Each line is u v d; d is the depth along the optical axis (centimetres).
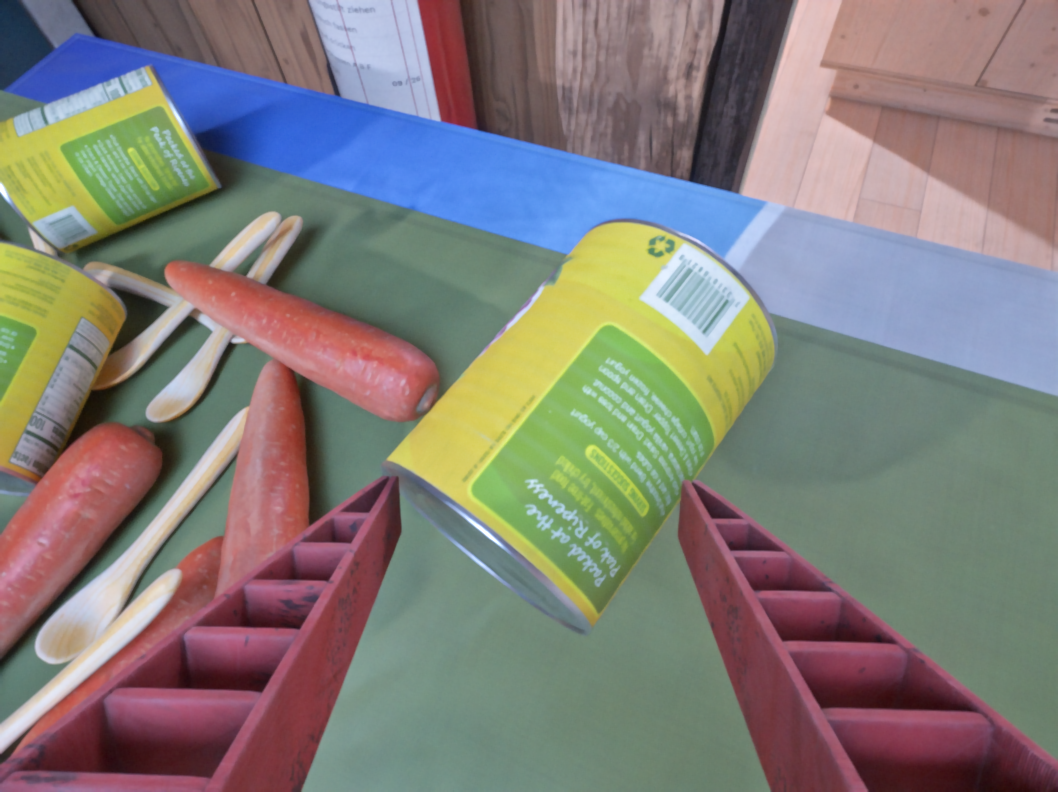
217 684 11.5
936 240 146.6
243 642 11.3
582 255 19.9
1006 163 156.7
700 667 26.8
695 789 24.7
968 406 31.7
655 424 17.2
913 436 31.2
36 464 30.2
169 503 31.3
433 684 27.3
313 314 32.0
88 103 36.9
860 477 30.4
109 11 98.9
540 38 73.5
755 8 61.3
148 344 35.7
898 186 155.6
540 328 18.3
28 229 43.2
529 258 38.6
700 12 64.4
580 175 41.9
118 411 35.4
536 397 16.9
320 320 31.8
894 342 33.9
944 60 151.7
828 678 11.0
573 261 19.9
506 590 29.0
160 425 34.7
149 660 10.6
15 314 29.9
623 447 16.8
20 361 29.6
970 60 149.5
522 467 16.1
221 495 32.4
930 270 36.1
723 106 70.6
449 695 27.0
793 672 10.2
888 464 30.6
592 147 82.7
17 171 35.7
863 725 9.3
